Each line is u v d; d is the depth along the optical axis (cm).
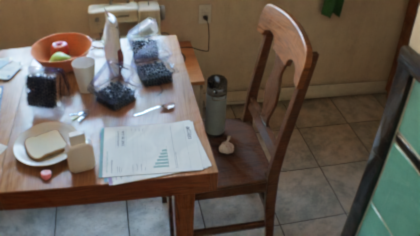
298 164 231.1
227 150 163.5
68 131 123.8
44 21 216.9
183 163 116.6
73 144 106.8
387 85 282.6
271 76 156.5
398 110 49.9
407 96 48.4
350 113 272.7
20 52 165.8
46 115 131.9
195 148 121.9
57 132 122.1
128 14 206.7
